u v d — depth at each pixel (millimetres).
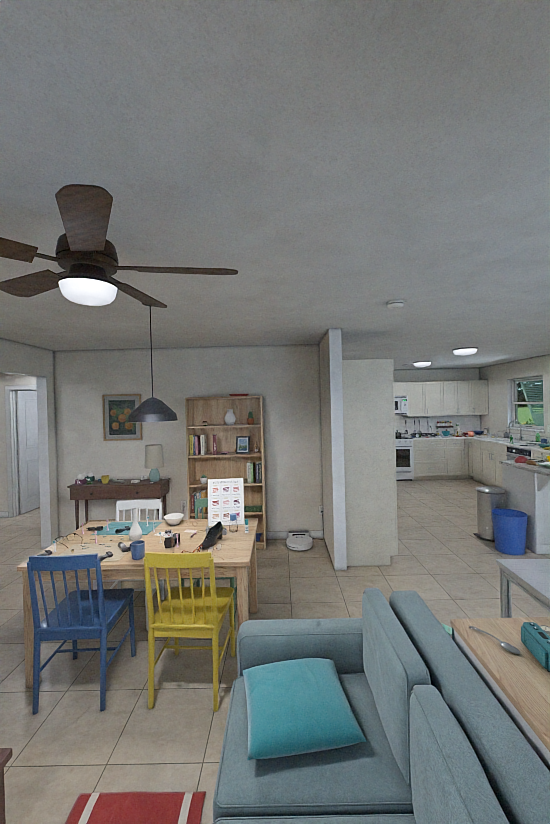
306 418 4579
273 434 4583
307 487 4586
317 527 4590
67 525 4604
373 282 2298
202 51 780
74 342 4064
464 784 801
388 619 1417
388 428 3748
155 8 694
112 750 1793
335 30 743
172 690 2165
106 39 750
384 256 1895
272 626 1778
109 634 2720
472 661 1305
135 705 2062
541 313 3241
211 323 3309
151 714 1998
